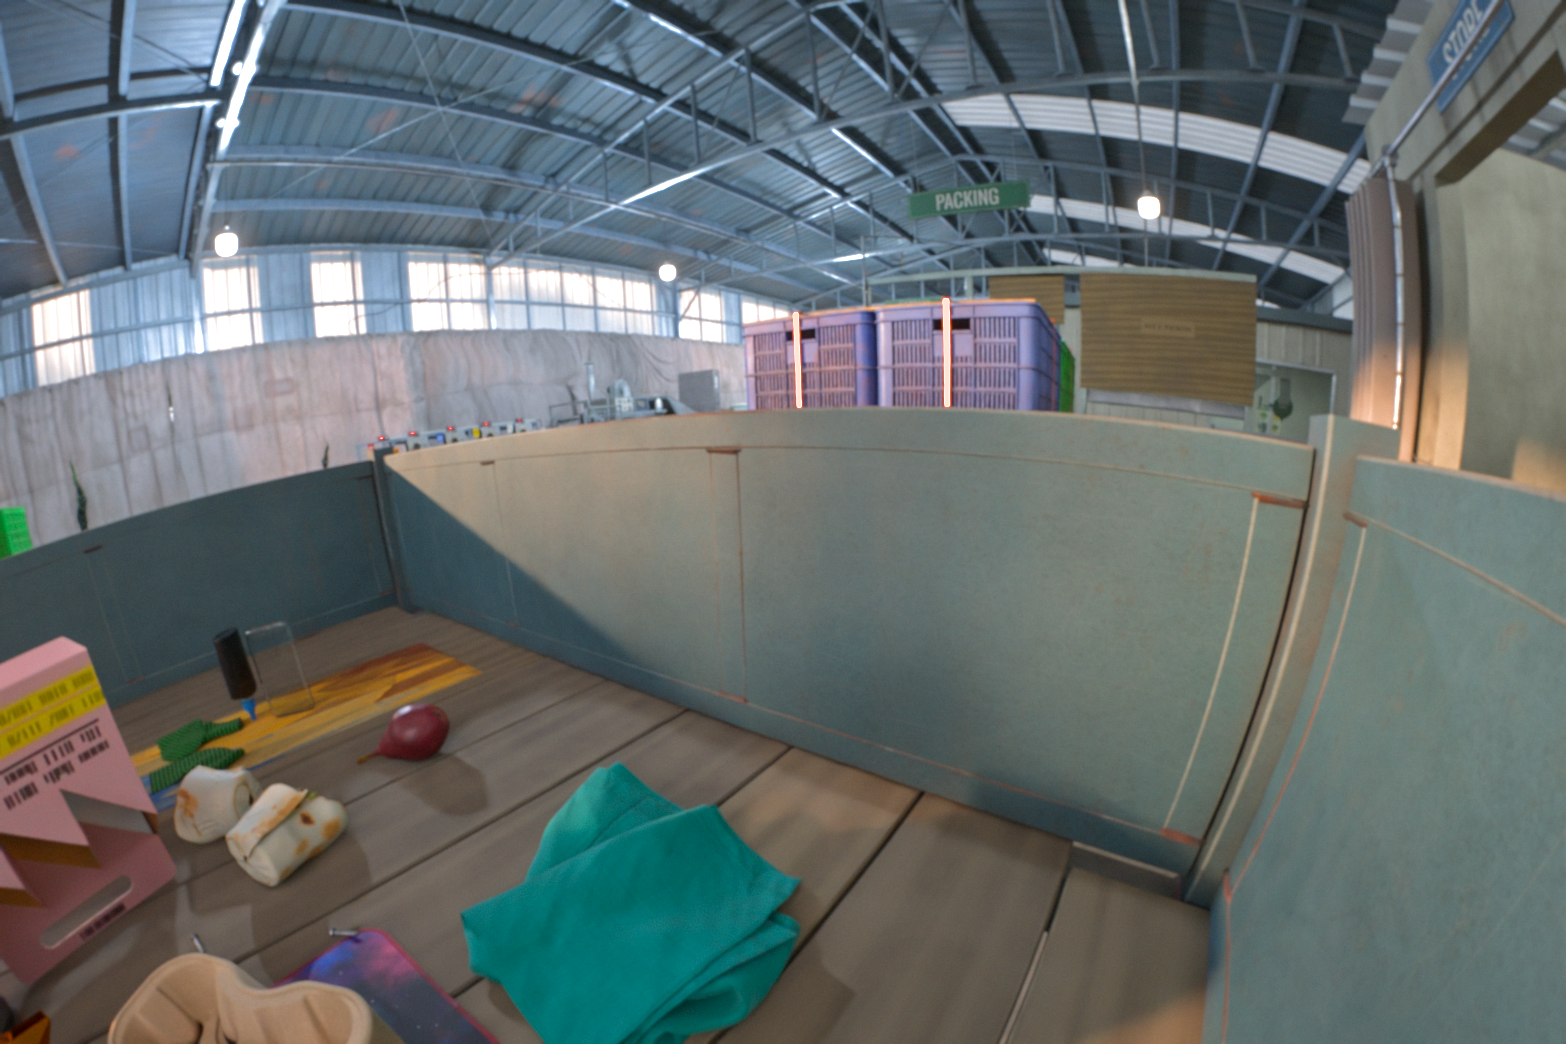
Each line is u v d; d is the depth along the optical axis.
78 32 0.913
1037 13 2.724
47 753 0.268
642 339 10.225
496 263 7.413
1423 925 0.086
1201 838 0.338
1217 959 0.262
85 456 4.217
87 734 0.300
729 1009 0.306
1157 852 0.365
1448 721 0.099
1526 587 0.062
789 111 5.355
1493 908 0.057
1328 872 0.164
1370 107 0.647
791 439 0.476
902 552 0.446
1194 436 0.272
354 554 1.112
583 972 0.333
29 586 0.613
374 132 4.072
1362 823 0.146
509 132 4.846
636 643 0.713
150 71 1.596
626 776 0.524
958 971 0.329
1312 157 2.671
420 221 6.159
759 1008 0.322
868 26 3.695
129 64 1.392
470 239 7.103
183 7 1.248
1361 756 0.161
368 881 0.431
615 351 9.723
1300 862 0.196
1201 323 2.083
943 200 3.635
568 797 0.543
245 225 4.605
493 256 7.620
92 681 0.303
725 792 0.538
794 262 8.769
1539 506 0.055
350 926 0.383
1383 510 0.161
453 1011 0.317
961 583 0.421
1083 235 5.783
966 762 0.467
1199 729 0.324
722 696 0.641
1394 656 0.145
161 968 0.268
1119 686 0.359
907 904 0.390
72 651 0.295
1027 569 0.382
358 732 0.680
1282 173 3.276
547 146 5.324
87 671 0.299
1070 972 0.308
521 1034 0.307
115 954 0.313
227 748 0.634
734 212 8.131
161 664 0.838
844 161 6.722
